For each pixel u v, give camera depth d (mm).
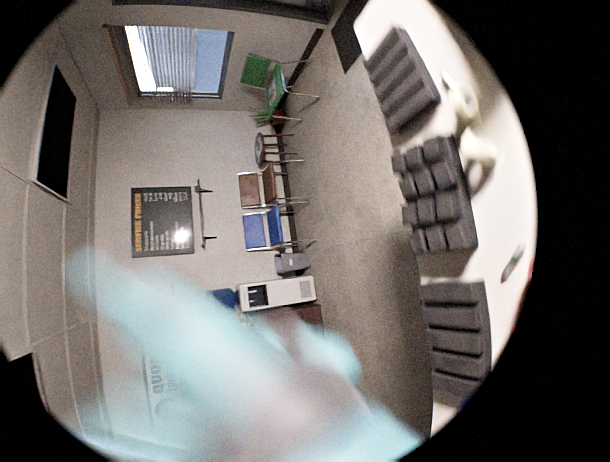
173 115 3541
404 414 1685
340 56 2250
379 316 2011
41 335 1638
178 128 3516
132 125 3370
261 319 2776
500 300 334
